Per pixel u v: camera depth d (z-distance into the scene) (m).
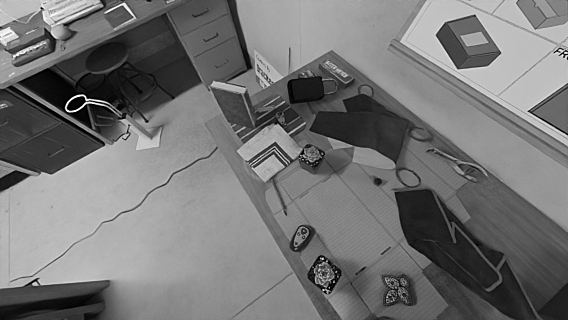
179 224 1.445
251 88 1.921
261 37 1.470
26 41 1.201
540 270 0.490
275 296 1.196
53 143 1.585
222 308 1.200
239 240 1.352
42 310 1.097
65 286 1.087
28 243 1.515
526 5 0.315
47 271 1.411
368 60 0.769
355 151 0.672
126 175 1.670
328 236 0.573
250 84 1.945
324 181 0.645
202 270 1.300
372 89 0.771
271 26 1.259
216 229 1.400
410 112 0.716
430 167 0.623
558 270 0.487
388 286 0.500
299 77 0.816
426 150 0.647
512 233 0.529
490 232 0.535
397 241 0.549
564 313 0.417
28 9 1.453
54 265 1.423
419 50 0.438
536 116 0.339
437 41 0.411
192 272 1.302
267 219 0.616
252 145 0.722
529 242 0.517
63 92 1.723
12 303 0.916
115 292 1.304
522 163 0.528
